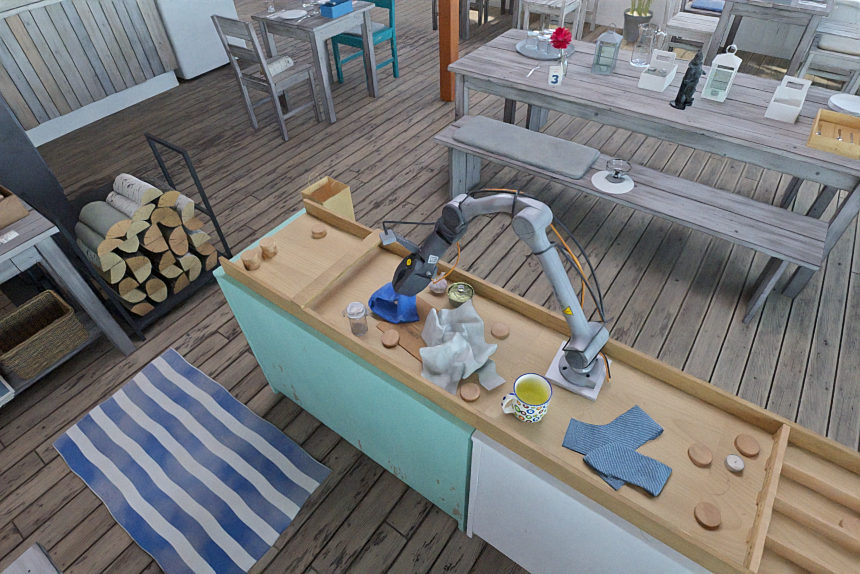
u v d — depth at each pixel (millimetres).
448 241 1296
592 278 2583
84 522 1772
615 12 5304
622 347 1244
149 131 4015
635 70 2663
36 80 3677
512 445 1109
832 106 2241
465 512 1585
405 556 1660
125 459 1940
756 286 2404
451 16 3661
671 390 1209
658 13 5059
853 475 1035
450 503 1598
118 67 4122
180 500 1814
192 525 1749
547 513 1179
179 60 4548
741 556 936
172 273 2430
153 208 2204
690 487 1037
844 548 934
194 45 4592
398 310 1388
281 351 1695
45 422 2080
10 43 3452
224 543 1699
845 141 1947
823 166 1969
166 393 2159
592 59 2794
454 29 3760
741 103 2344
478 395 1207
